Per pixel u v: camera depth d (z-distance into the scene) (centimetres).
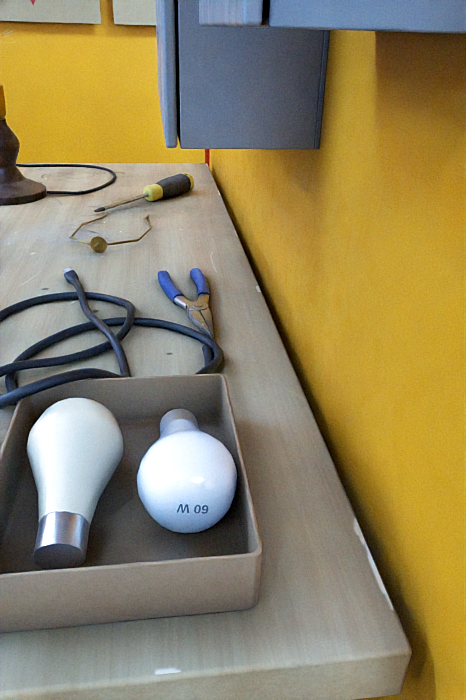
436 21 17.6
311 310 49.3
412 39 28.3
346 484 41.5
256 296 65.3
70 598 27.9
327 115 42.6
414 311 29.3
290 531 34.9
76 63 232.5
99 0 223.5
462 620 25.7
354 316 38.4
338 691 29.1
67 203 96.7
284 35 40.9
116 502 36.3
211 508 31.6
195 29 40.1
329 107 42.0
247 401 46.9
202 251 77.9
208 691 27.8
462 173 24.2
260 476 39.1
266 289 69.6
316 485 38.5
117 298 61.4
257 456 41.0
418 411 29.3
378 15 17.3
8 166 96.2
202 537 34.0
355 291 38.0
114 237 82.0
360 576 32.2
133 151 250.9
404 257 30.3
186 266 72.9
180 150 253.1
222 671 27.3
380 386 34.3
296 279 54.2
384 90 32.0
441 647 27.8
